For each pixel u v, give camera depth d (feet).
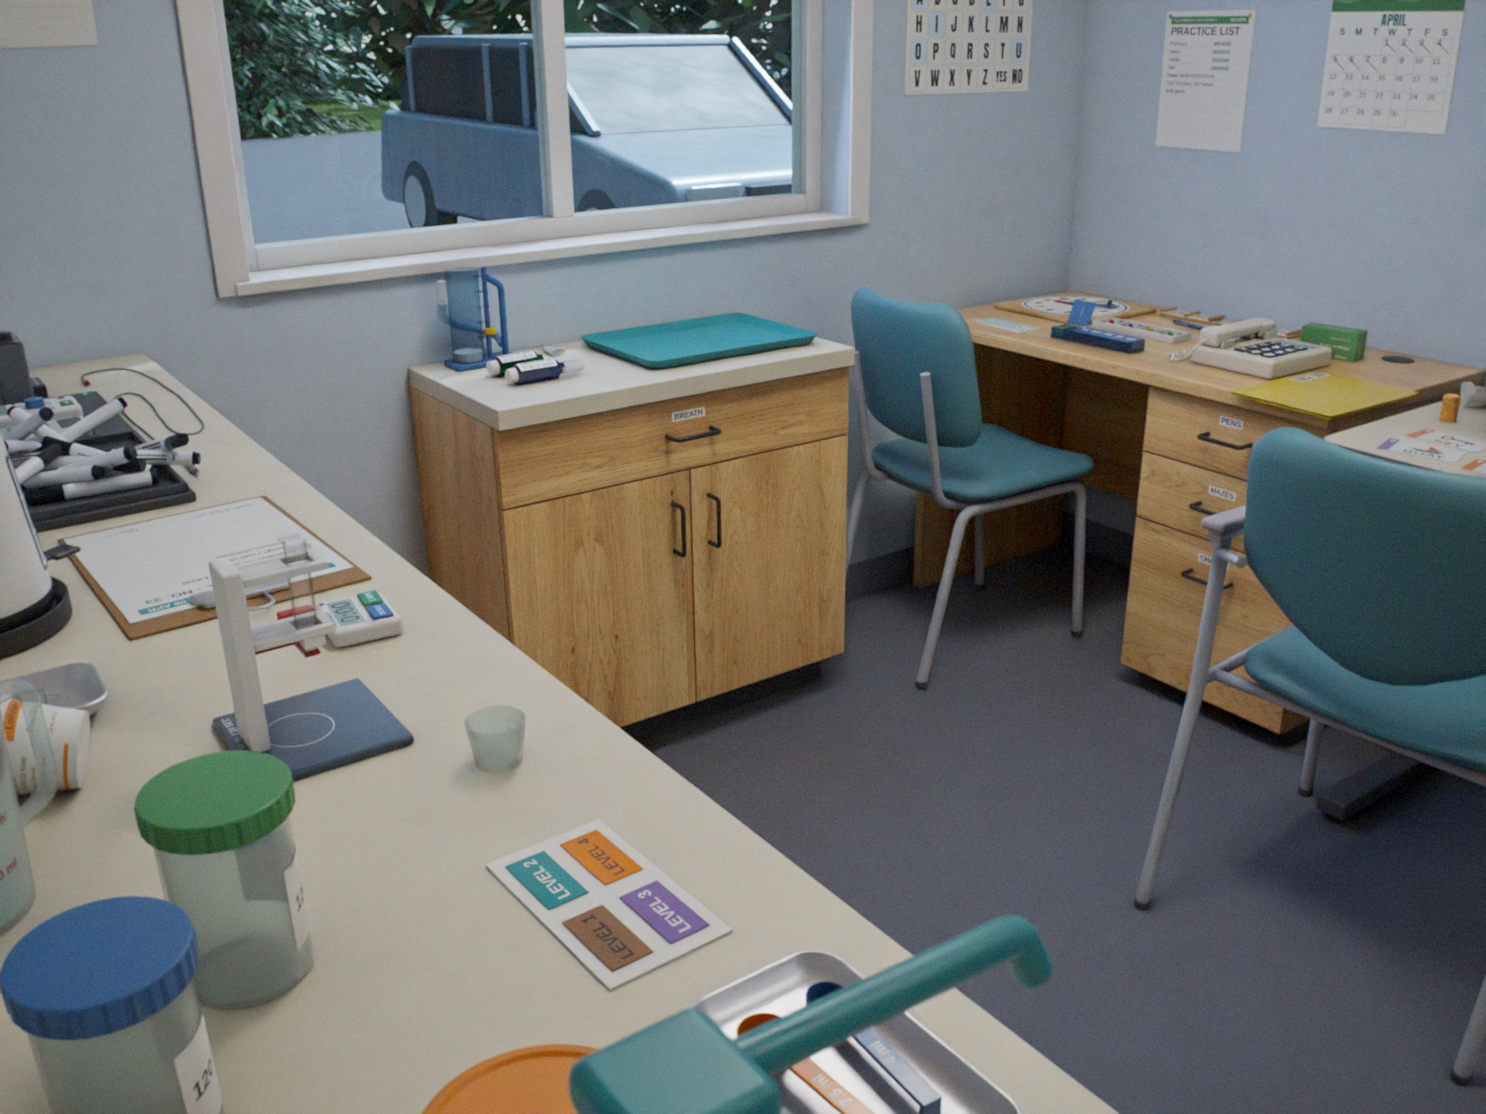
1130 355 9.351
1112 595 11.411
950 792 8.463
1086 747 8.974
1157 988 6.672
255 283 7.642
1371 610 5.976
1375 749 8.880
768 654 9.219
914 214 10.527
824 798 8.416
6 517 3.685
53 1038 1.757
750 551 8.839
